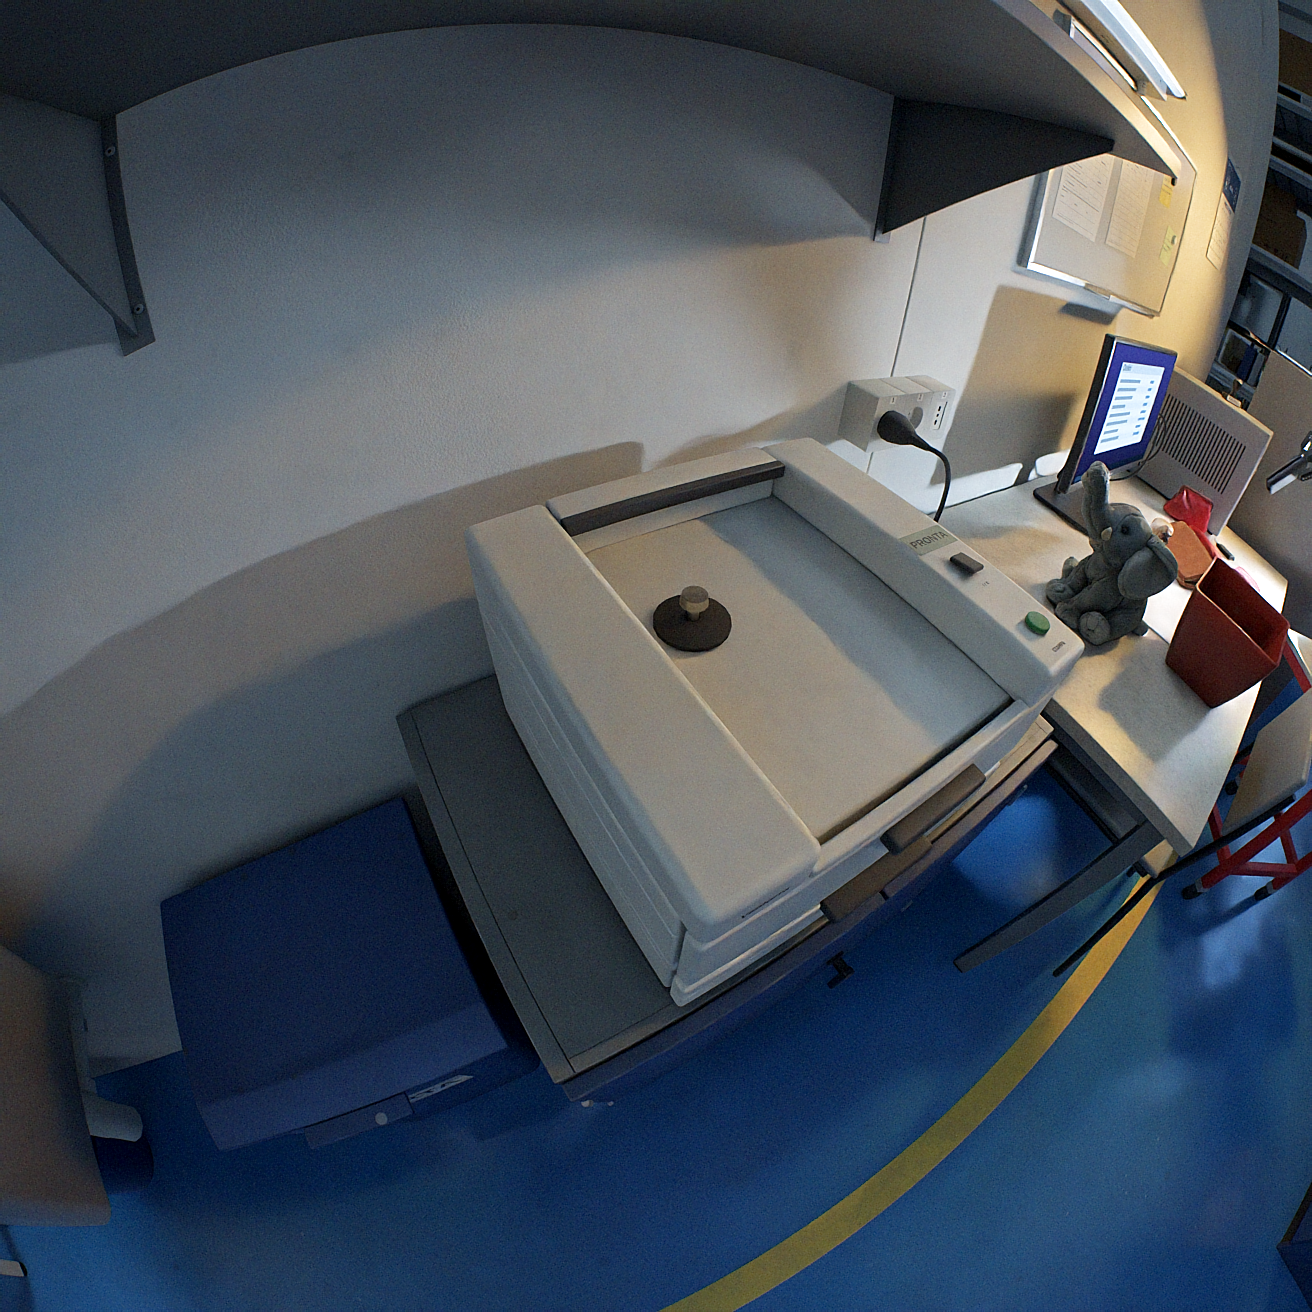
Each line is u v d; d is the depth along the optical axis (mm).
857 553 498
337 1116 434
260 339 310
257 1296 488
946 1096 934
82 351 217
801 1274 693
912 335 663
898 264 564
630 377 517
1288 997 905
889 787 355
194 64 114
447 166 295
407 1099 462
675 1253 731
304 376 351
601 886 502
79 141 95
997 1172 799
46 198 88
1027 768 623
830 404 681
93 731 394
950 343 710
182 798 515
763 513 551
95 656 360
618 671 347
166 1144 669
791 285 525
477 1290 637
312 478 411
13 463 219
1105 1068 918
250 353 312
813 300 552
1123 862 677
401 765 701
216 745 508
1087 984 1070
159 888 564
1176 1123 771
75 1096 318
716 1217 785
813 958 501
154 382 274
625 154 350
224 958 509
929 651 436
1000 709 419
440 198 312
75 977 527
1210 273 1028
